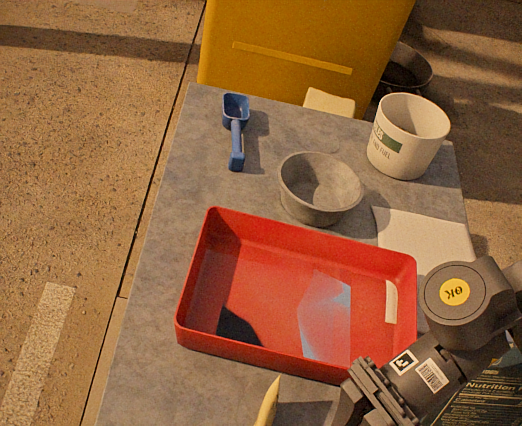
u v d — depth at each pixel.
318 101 1.688
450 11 3.236
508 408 0.778
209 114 1.238
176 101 2.294
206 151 1.166
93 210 1.880
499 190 2.323
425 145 1.158
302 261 1.027
